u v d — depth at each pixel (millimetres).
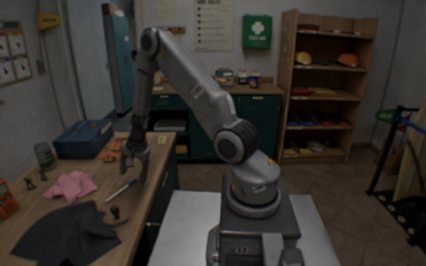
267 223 415
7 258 430
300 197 788
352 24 2219
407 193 1764
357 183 2138
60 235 499
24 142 2064
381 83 2505
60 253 443
